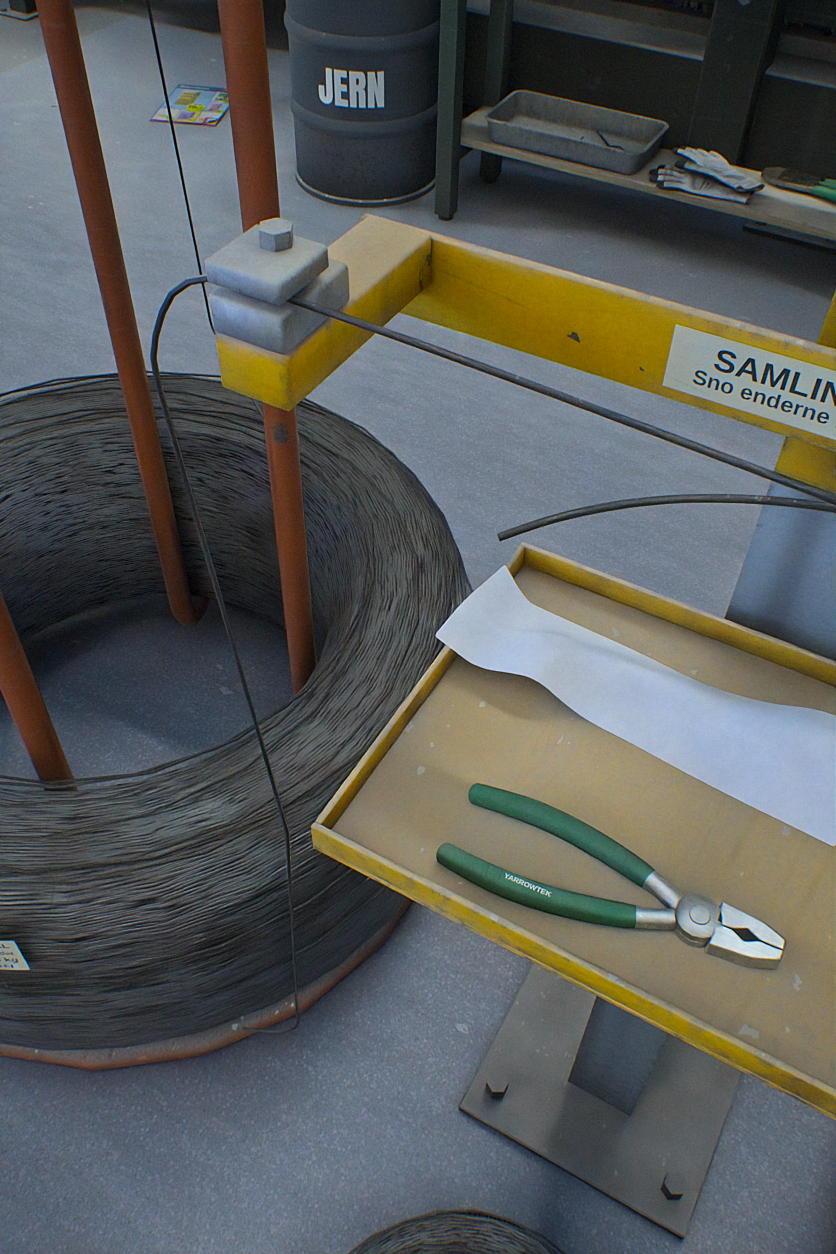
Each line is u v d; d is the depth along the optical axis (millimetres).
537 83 2818
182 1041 1271
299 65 2616
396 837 581
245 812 1045
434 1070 1286
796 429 520
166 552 1537
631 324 528
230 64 819
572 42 2706
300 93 2668
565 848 578
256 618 1786
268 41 3585
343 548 1341
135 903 998
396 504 1363
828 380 495
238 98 834
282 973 1179
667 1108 1250
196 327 2386
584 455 2101
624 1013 1097
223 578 1626
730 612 692
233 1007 1184
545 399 2226
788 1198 1198
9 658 1002
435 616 1232
